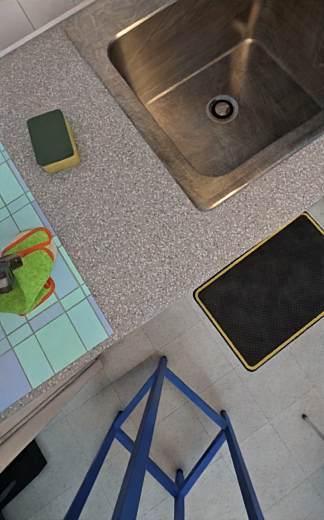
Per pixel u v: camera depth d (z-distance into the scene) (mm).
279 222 350
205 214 359
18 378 331
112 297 345
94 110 404
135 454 494
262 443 1087
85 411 1156
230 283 1215
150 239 357
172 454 1101
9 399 327
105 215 368
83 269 355
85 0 442
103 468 1108
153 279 346
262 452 1081
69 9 440
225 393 1134
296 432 1087
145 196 370
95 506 1082
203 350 1175
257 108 575
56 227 370
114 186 376
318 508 1030
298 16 501
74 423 1150
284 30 541
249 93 584
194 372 1159
